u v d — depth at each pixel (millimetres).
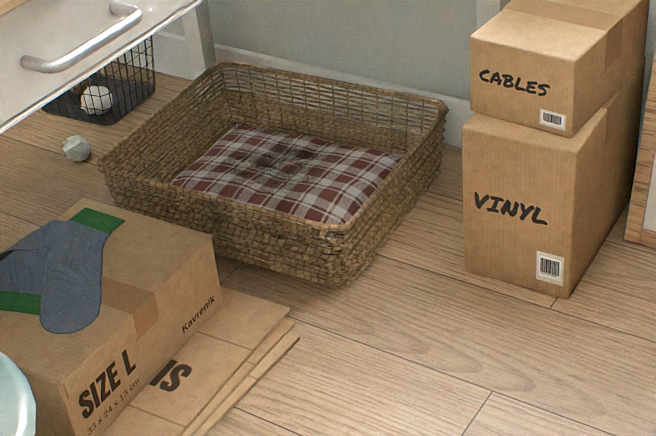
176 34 2240
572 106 1454
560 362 1507
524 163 1511
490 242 1624
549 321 1576
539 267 1601
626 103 1623
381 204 1691
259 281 1709
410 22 1897
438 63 1912
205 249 1554
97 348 1387
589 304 1598
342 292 1670
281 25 2067
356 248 1648
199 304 1583
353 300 1652
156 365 1521
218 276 1728
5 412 878
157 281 1487
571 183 1488
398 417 1450
